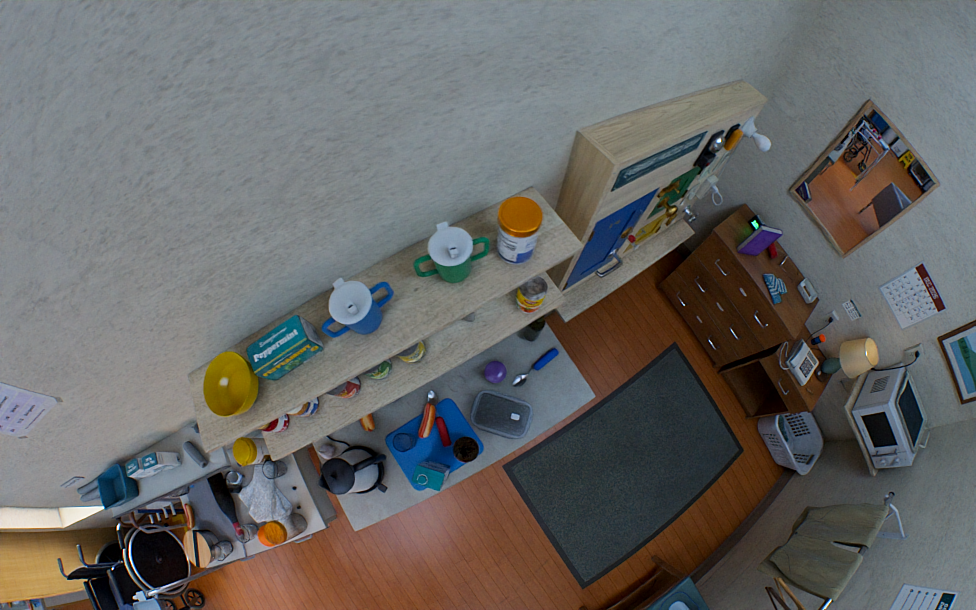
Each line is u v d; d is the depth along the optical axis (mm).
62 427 412
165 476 721
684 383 1959
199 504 1020
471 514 1712
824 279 1254
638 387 1976
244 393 593
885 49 448
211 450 551
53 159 166
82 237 252
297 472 1118
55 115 141
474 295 677
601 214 831
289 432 809
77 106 156
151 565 1110
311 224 519
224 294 516
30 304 226
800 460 1490
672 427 1845
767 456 1665
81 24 107
